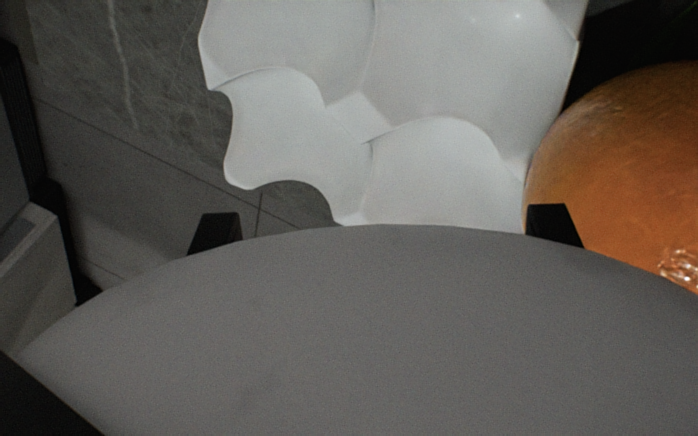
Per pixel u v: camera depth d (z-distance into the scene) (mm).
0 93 1978
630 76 184
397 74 216
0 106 2003
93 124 2109
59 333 58
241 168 270
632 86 178
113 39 303
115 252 2633
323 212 326
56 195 2460
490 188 256
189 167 2059
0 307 2305
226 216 91
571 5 166
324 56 230
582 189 172
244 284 53
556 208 89
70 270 2820
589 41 214
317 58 231
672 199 160
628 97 175
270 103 269
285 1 235
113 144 2139
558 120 192
